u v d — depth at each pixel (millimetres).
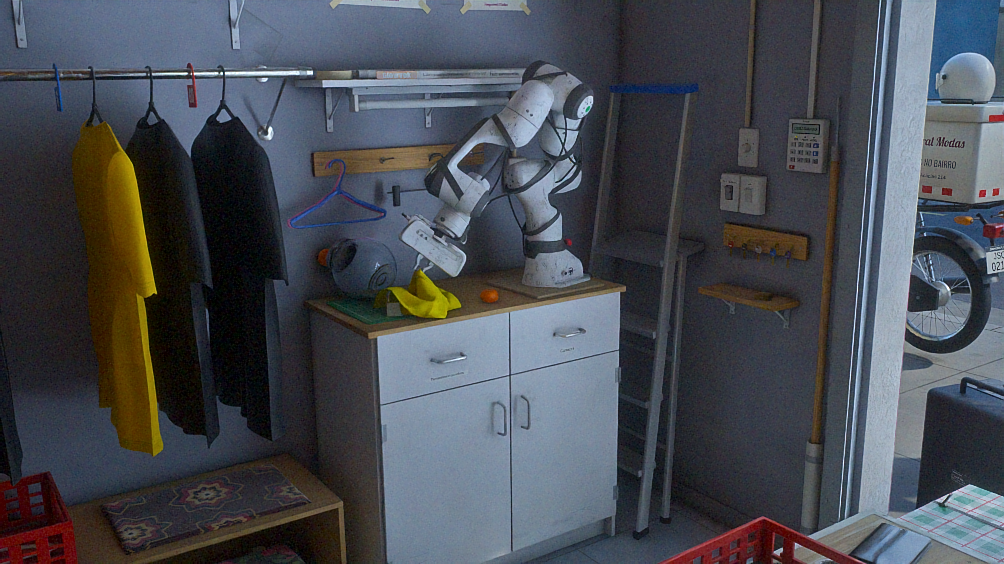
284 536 2783
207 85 2429
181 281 2007
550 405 2738
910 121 2426
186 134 2422
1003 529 1936
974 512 2014
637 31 3117
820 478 2678
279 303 2658
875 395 2572
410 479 2499
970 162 4235
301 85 2521
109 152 1886
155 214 2061
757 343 2864
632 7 3121
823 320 2577
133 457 2499
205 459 2617
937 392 2788
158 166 2028
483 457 2630
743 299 2730
